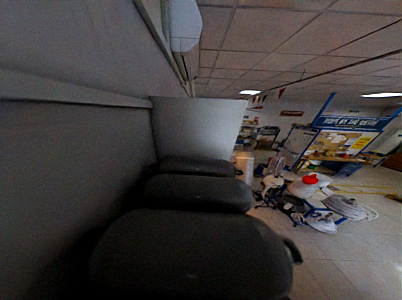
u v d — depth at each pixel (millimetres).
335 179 3824
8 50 131
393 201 2914
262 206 2443
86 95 196
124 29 319
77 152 208
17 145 137
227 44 1133
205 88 3370
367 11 717
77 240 222
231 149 621
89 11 218
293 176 3887
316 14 762
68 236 204
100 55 250
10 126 130
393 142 5630
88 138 227
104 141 268
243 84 2668
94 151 243
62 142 183
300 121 5973
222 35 1005
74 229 214
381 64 1392
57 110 173
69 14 187
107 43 266
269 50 1204
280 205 2432
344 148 4057
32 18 147
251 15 786
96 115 241
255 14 777
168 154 650
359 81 2061
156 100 488
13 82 118
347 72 1686
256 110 5708
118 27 296
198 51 833
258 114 5818
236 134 570
